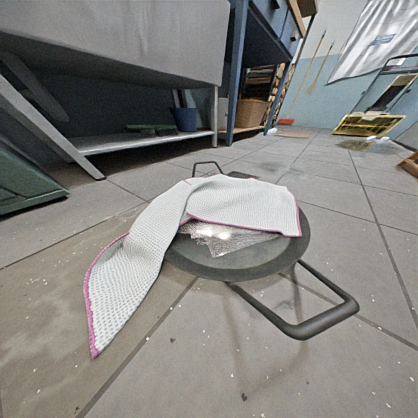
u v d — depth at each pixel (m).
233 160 0.700
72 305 0.171
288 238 0.268
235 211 0.284
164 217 0.238
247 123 1.133
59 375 0.126
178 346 0.143
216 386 0.123
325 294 0.187
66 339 0.146
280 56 0.906
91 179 0.479
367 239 0.272
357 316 0.167
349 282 0.201
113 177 0.496
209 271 0.198
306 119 2.516
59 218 0.306
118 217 0.313
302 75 2.138
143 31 0.337
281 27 0.679
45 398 0.116
